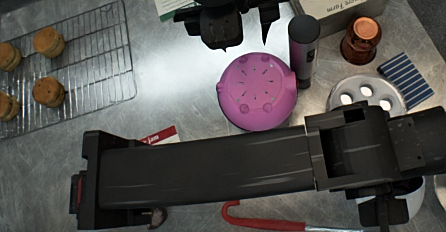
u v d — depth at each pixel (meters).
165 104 0.708
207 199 0.250
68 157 0.663
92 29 0.829
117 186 0.263
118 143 0.313
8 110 0.677
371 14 0.739
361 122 0.256
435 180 0.521
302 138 0.262
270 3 0.476
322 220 0.561
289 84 0.569
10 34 0.849
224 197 0.249
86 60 0.761
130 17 0.835
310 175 0.246
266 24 0.489
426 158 0.284
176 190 0.255
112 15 0.820
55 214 0.601
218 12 0.401
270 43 0.758
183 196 0.252
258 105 0.552
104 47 0.797
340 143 0.254
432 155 0.282
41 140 0.687
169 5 0.839
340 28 0.740
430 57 0.698
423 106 0.646
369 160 0.240
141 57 0.773
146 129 0.682
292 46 0.523
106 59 0.779
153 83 0.736
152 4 0.849
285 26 0.776
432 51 0.704
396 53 0.712
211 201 0.251
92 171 0.268
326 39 0.748
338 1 0.677
